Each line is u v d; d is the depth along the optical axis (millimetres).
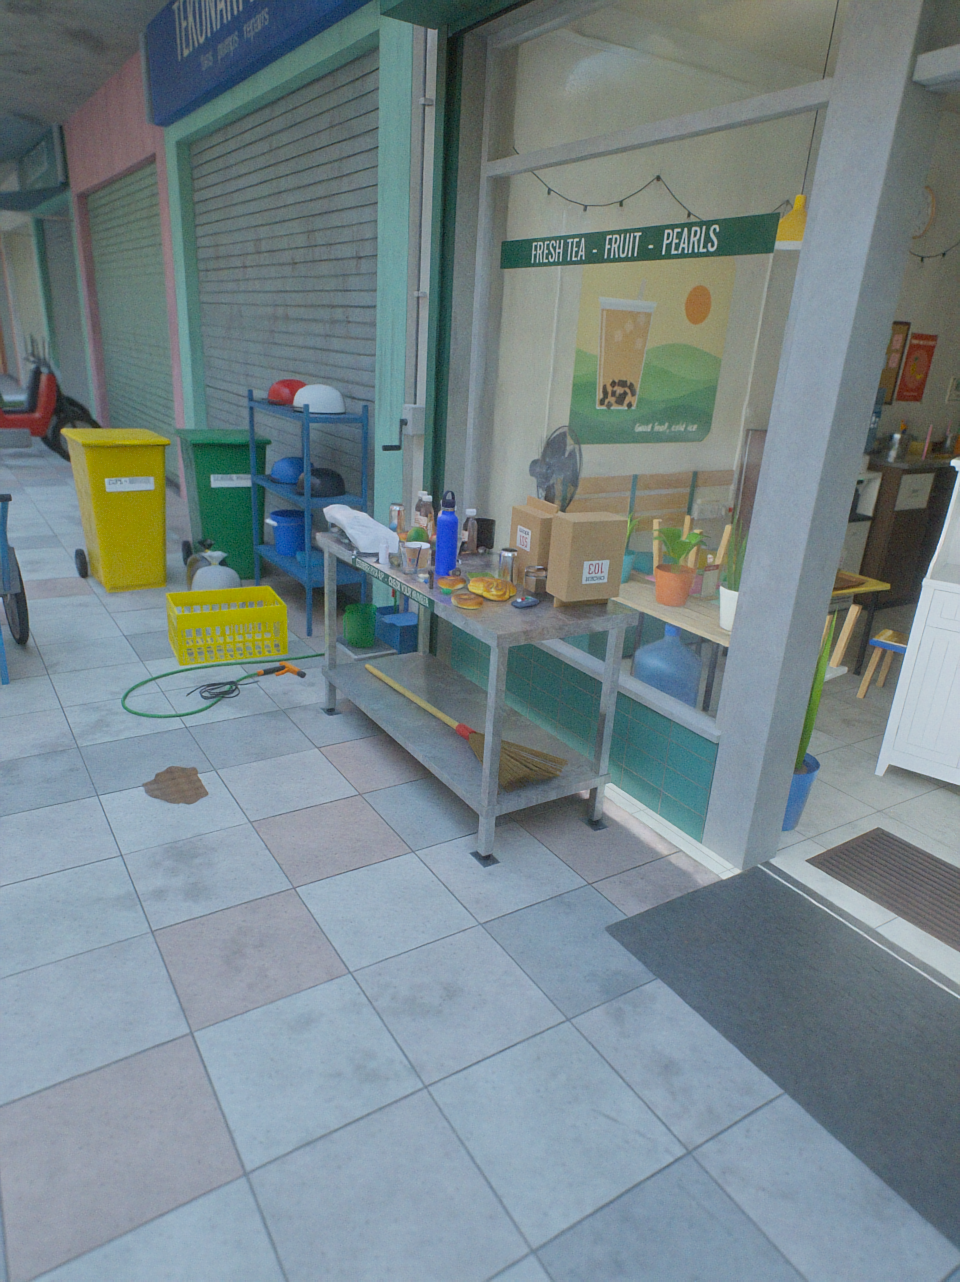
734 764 2663
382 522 4350
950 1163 1777
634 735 3044
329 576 3421
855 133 2069
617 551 2589
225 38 4962
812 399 2256
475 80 3267
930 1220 1665
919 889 2665
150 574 5107
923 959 2369
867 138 2046
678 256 2629
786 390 2318
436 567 2911
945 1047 2068
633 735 3049
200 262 6602
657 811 2998
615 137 2754
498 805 2612
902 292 5308
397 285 3873
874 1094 1925
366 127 4114
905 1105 1904
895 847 2886
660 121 2591
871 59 2017
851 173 2089
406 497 4090
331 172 4501
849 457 2307
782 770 2642
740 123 2381
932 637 3139
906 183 2072
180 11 5545
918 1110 1894
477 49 3234
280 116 4971
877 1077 1970
